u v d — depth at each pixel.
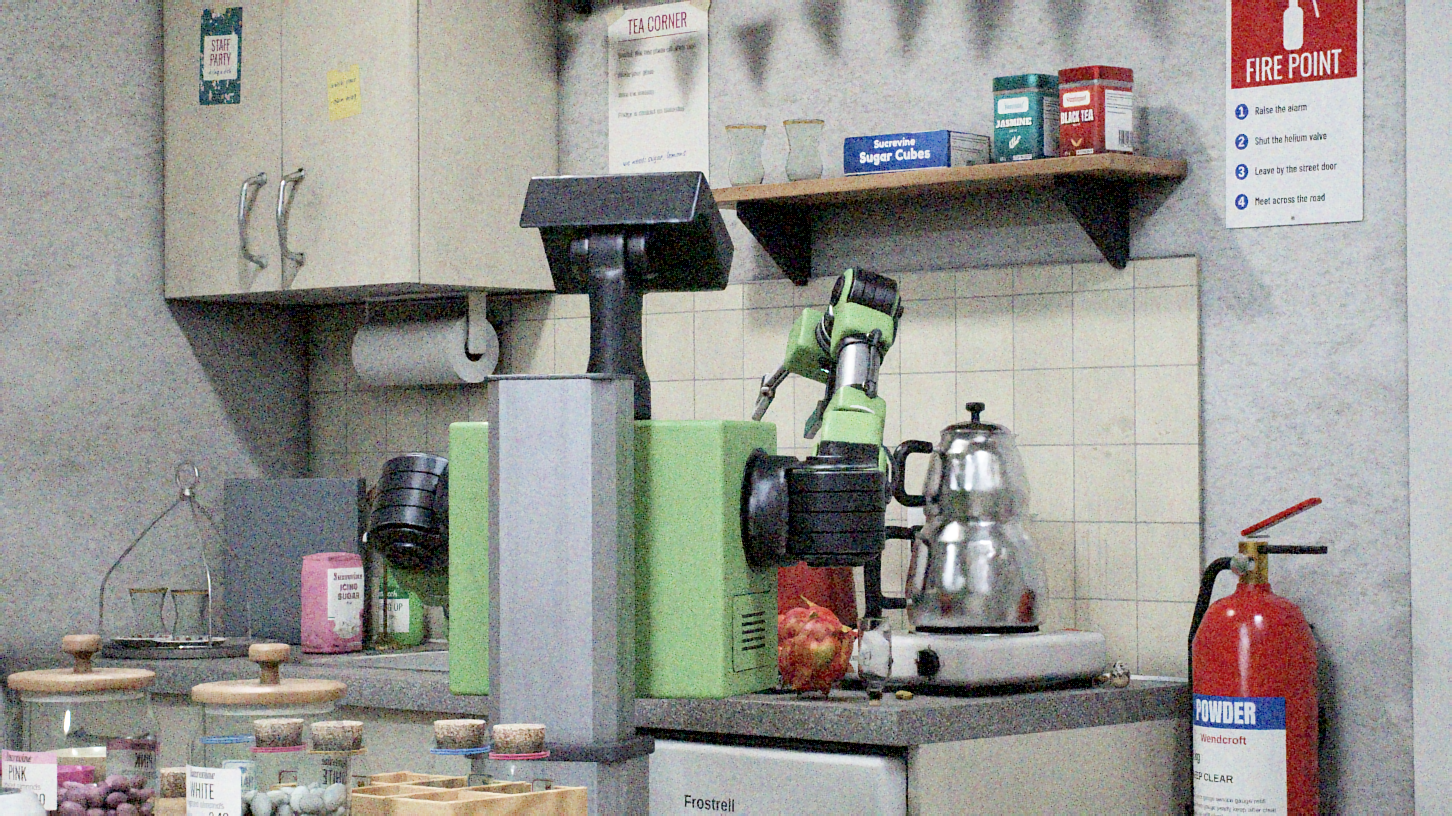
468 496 3.178
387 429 5.165
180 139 5.072
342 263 4.792
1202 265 4.076
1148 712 3.977
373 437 5.189
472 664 3.173
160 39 5.107
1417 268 3.846
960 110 4.355
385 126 4.728
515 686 3.046
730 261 3.297
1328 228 3.948
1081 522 4.192
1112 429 4.159
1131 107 4.079
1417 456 3.843
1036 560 3.962
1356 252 3.920
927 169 4.217
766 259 4.602
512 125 4.838
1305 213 3.968
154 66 5.097
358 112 4.770
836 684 4.062
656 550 3.117
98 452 5.004
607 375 3.029
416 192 4.698
